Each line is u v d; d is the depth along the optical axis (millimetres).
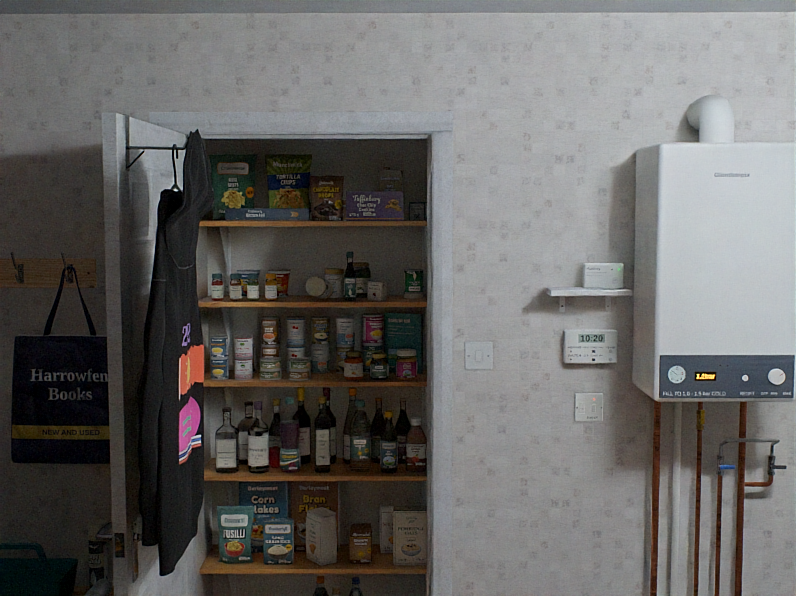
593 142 3199
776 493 3293
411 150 4195
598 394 3256
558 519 3303
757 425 3274
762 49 3172
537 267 3233
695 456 3283
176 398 2418
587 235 3224
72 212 3224
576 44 3173
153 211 2786
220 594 4359
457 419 3276
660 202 2919
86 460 3250
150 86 3189
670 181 2910
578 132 3196
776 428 3274
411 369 4003
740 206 2916
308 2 2997
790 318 2943
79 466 3294
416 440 4054
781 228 2921
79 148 3207
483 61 3179
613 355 3220
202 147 2521
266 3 3011
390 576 4350
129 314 2538
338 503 4228
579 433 3278
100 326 3255
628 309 3243
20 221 3227
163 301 2379
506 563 3316
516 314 3246
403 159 4198
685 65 3177
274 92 3190
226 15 3170
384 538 4211
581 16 3166
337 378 4054
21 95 3193
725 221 2919
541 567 3317
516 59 3178
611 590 3323
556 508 3300
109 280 2457
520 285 3238
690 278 2934
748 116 3190
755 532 3304
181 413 2499
